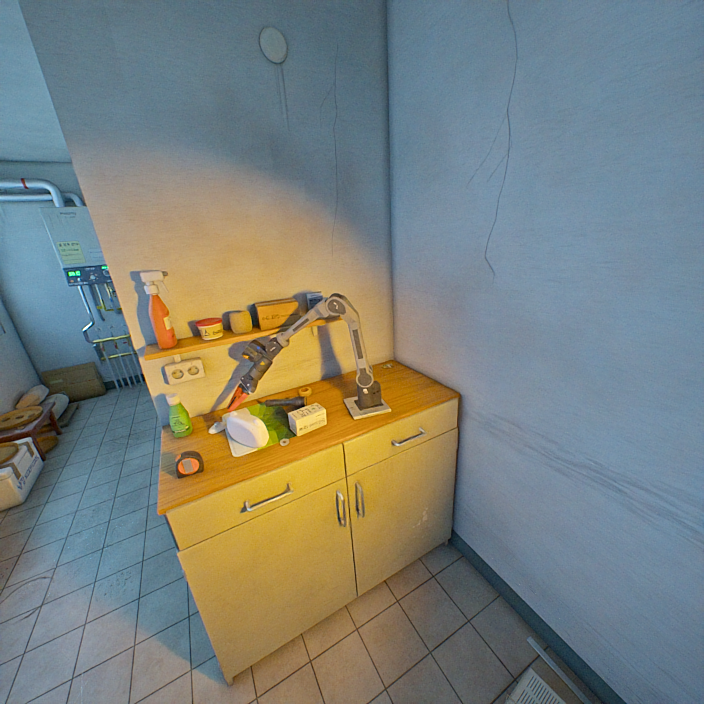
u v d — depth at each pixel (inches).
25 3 29.51
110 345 136.90
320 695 41.92
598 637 37.74
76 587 58.05
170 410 41.72
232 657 41.06
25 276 118.04
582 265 30.24
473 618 48.81
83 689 44.32
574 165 28.95
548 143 30.41
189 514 32.36
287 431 42.11
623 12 23.93
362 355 42.81
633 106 24.62
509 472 44.01
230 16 36.69
